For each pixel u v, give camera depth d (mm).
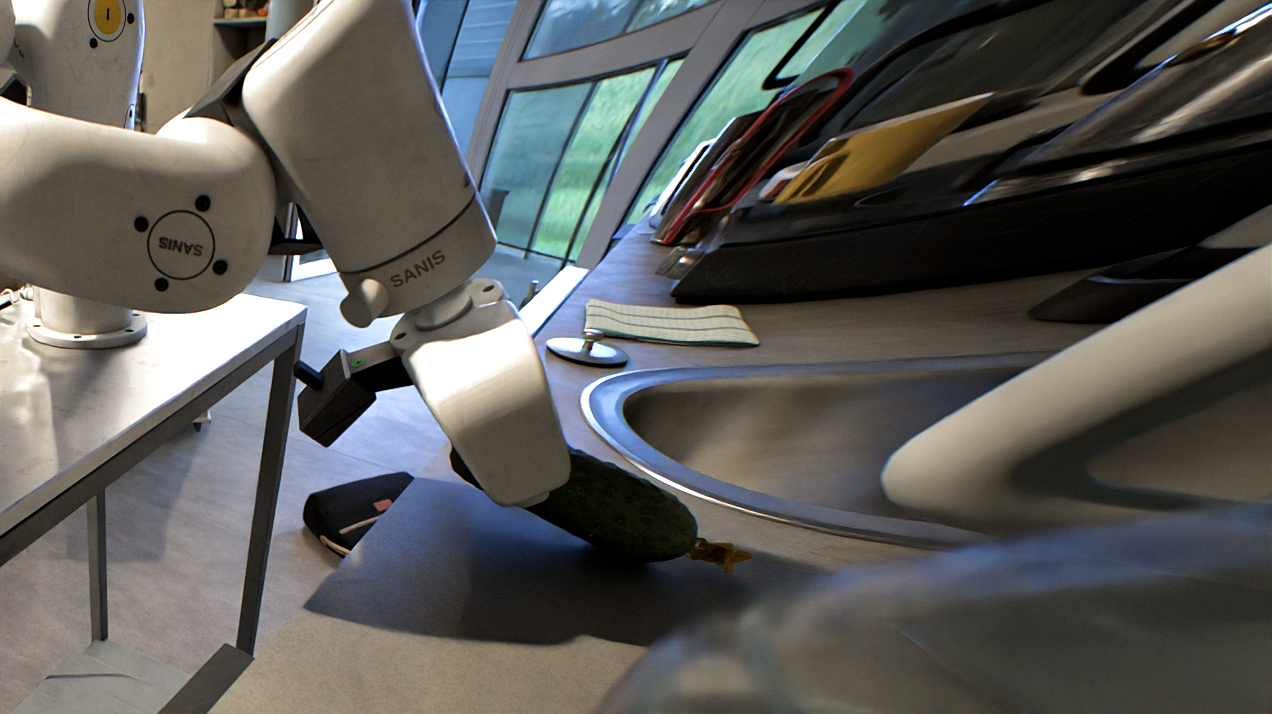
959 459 262
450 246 300
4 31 489
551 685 301
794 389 625
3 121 267
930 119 1090
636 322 774
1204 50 799
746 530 412
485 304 333
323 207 306
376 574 368
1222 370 245
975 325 684
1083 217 752
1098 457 593
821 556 390
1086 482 263
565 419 549
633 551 363
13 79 275
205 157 260
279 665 309
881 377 612
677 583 365
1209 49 799
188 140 262
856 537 405
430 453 2440
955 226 765
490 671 308
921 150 1109
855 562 386
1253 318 241
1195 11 1124
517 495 304
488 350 289
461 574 369
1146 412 251
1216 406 576
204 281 283
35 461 453
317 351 3347
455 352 304
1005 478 262
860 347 671
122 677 1072
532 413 282
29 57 549
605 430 527
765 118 1102
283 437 865
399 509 425
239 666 329
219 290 288
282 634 327
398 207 291
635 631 332
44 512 440
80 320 640
